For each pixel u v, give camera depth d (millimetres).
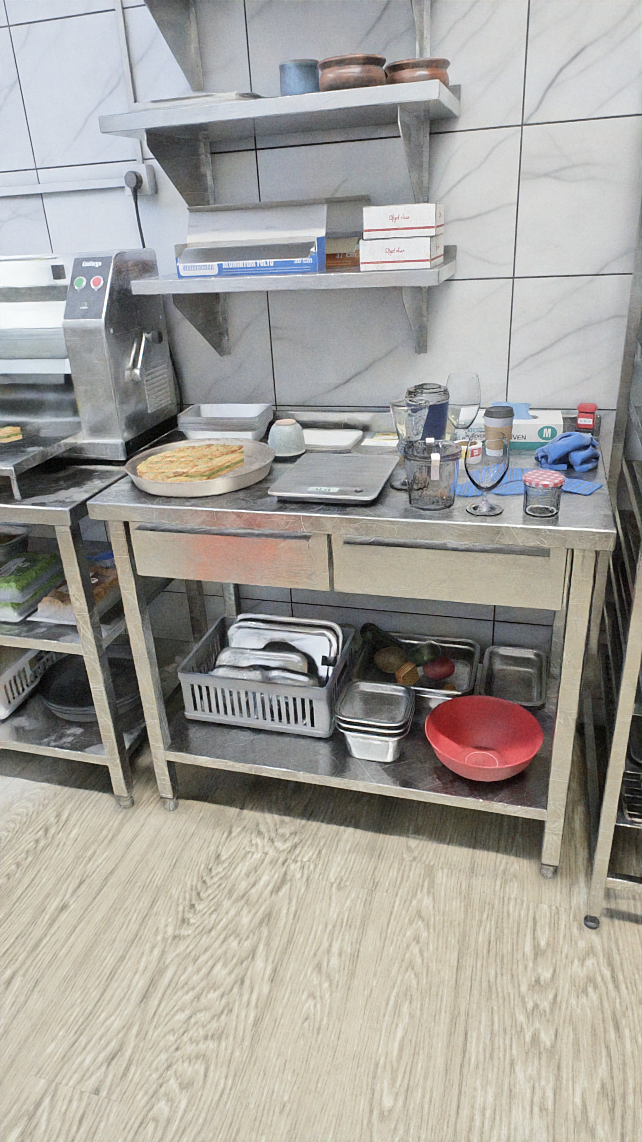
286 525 1416
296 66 1489
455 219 1664
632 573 1503
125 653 2227
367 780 1681
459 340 1773
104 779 2031
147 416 1832
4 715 2009
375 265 1473
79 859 1777
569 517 1306
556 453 1522
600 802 1851
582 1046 1319
